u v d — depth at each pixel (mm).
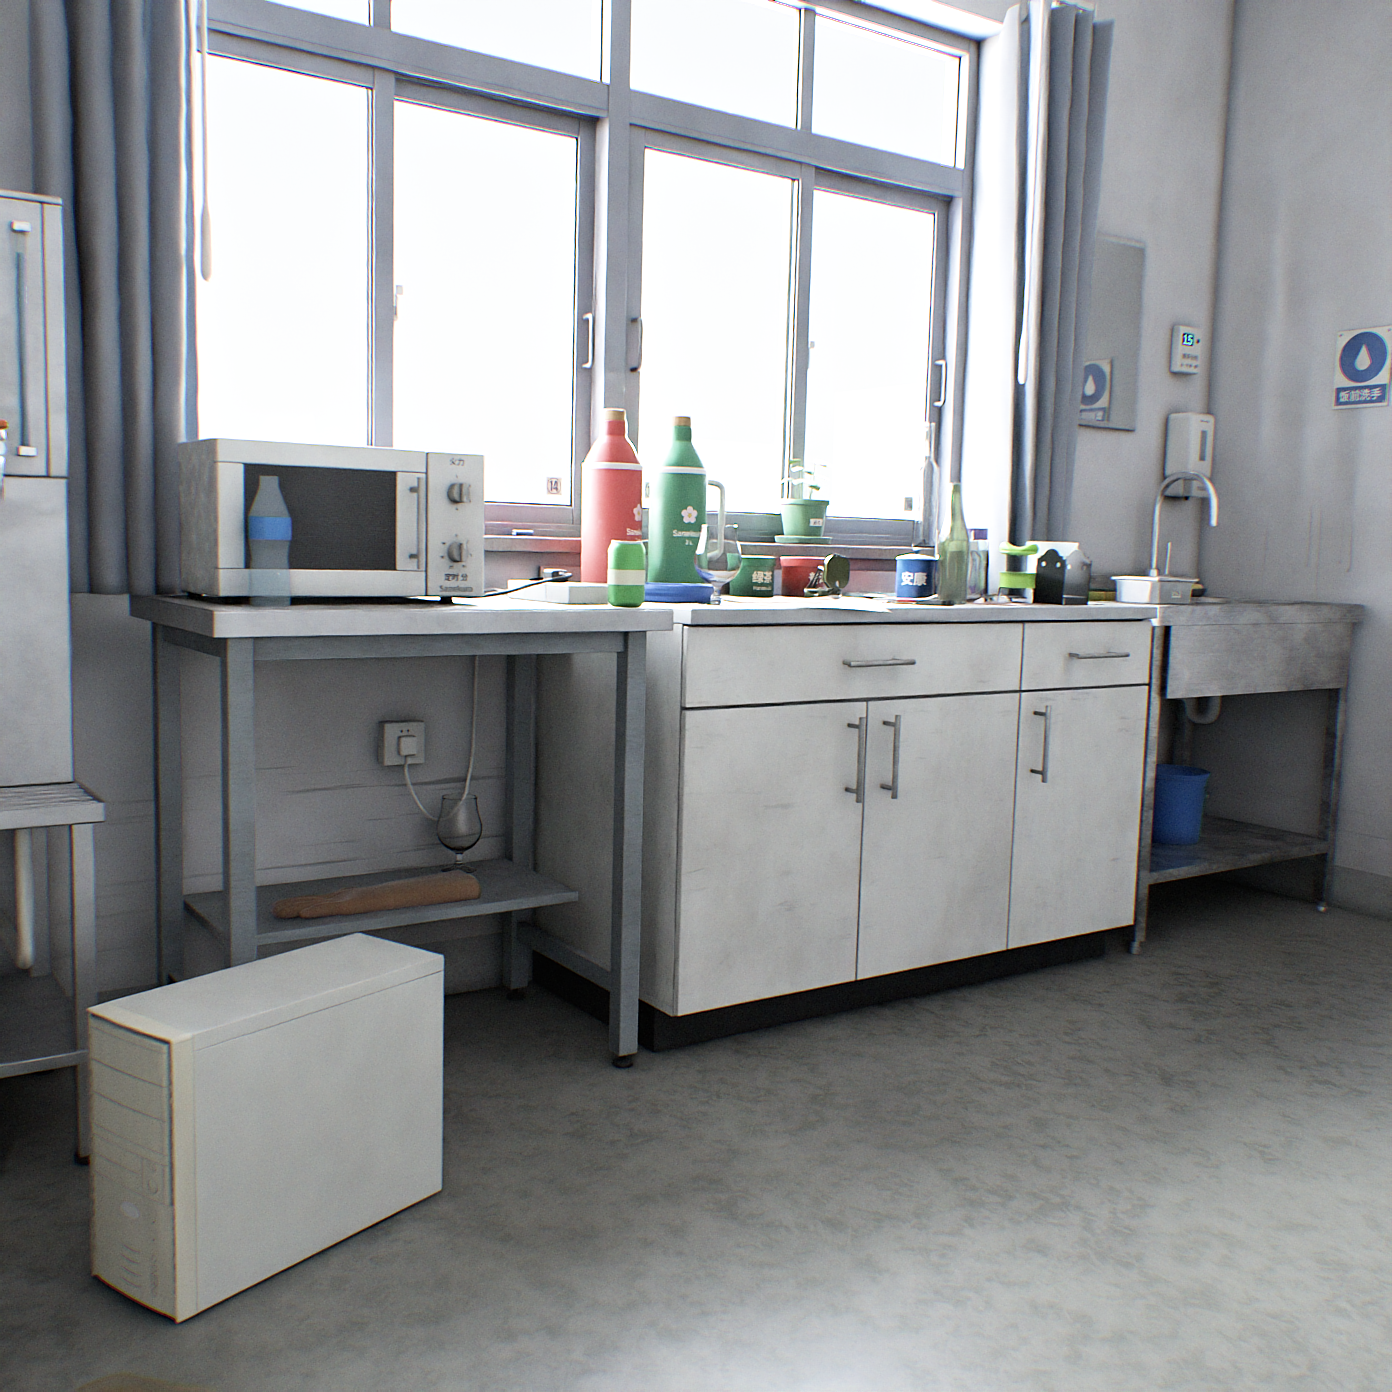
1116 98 3780
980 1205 2047
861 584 3427
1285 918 3733
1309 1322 1756
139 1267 1709
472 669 2880
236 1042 1718
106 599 2465
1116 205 3825
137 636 2501
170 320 2282
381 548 2277
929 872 2877
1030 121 3377
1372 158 3692
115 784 2507
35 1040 2119
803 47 3345
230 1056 1713
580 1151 2193
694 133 3176
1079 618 3036
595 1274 1826
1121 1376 1630
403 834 2833
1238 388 4051
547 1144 2215
